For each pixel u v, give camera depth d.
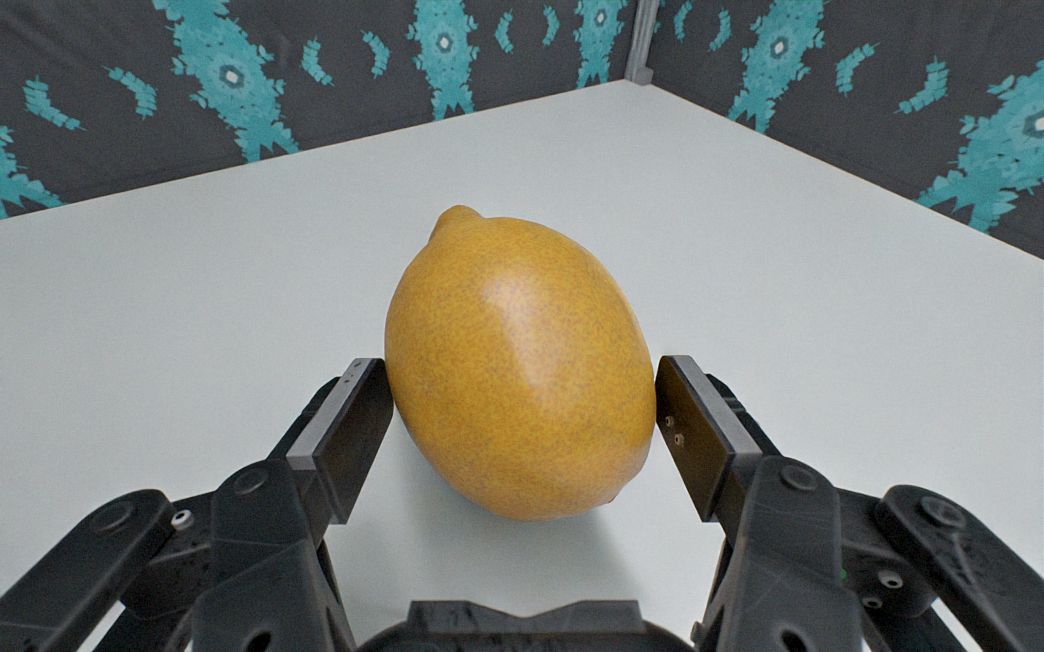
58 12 0.280
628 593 0.156
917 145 0.321
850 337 0.240
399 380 0.091
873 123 0.341
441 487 0.184
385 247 0.306
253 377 0.227
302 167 0.394
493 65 0.453
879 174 0.351
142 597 0.060
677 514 0.175
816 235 0.307
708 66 0.454
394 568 0.162
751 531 0.056
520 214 0.333
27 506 0.181
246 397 0.218
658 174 0.374
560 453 0.080
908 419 0.203
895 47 0.311
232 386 0.223
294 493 0.063
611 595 0.155
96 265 0.296
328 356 0.236
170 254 0.304
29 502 0.182
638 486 0.183
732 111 0.449
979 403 0.209
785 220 0.321
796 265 0.284
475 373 0.079
